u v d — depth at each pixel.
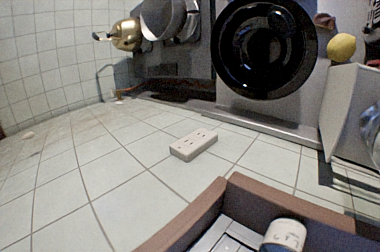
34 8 0.260
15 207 0.094
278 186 0.162
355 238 0.056
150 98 0.602
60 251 0.074
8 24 0.205
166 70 0.562
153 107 0.512
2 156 0.192
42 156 0.220
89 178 0.181
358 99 0.100
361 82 0.091
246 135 0.296
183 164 0.219
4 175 0.138
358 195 0.107
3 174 0.139
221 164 0.215
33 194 0.126
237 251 0.137
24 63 0.321
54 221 0.102
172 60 0.526
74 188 0.158
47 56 0.400
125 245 0.100
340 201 0.112
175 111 0.457
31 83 0.376
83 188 0.161
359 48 0.141
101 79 0.661
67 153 0.239
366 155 0.103
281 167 0.195
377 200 0.085
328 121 0.165
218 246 0.145
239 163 0.214
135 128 0.348
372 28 0.095
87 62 0.571
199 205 0.147
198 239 0.149
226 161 0.221
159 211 0.141
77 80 0.560
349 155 0.123
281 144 0.254
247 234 0.148
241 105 0.402
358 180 0.128
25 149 0.239
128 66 0.760
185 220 0.130
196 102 0.501
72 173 0.186
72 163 0.210
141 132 0.326
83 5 0.428
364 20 0.110
